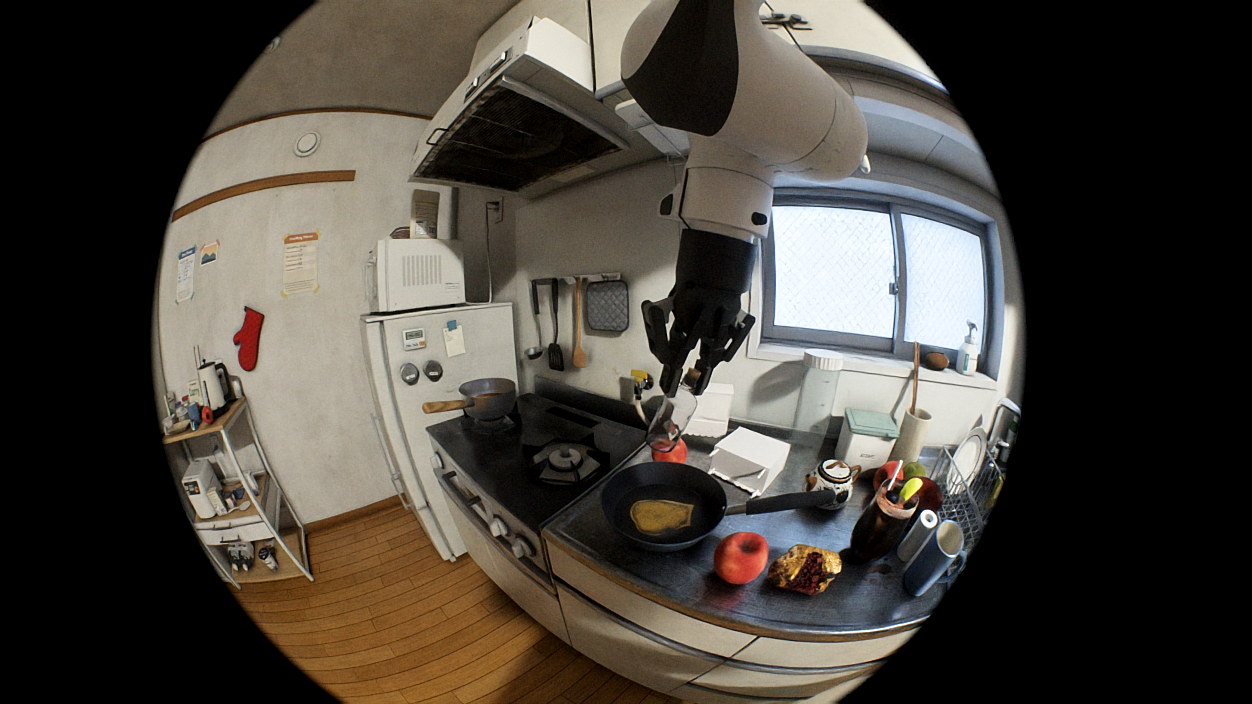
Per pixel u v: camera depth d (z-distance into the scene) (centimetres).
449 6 32.3
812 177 12.1
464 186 75.6
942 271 23.1
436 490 87.8
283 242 66.0
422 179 60.3
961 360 17.8
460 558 94.7
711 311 24.6
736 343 27.0
